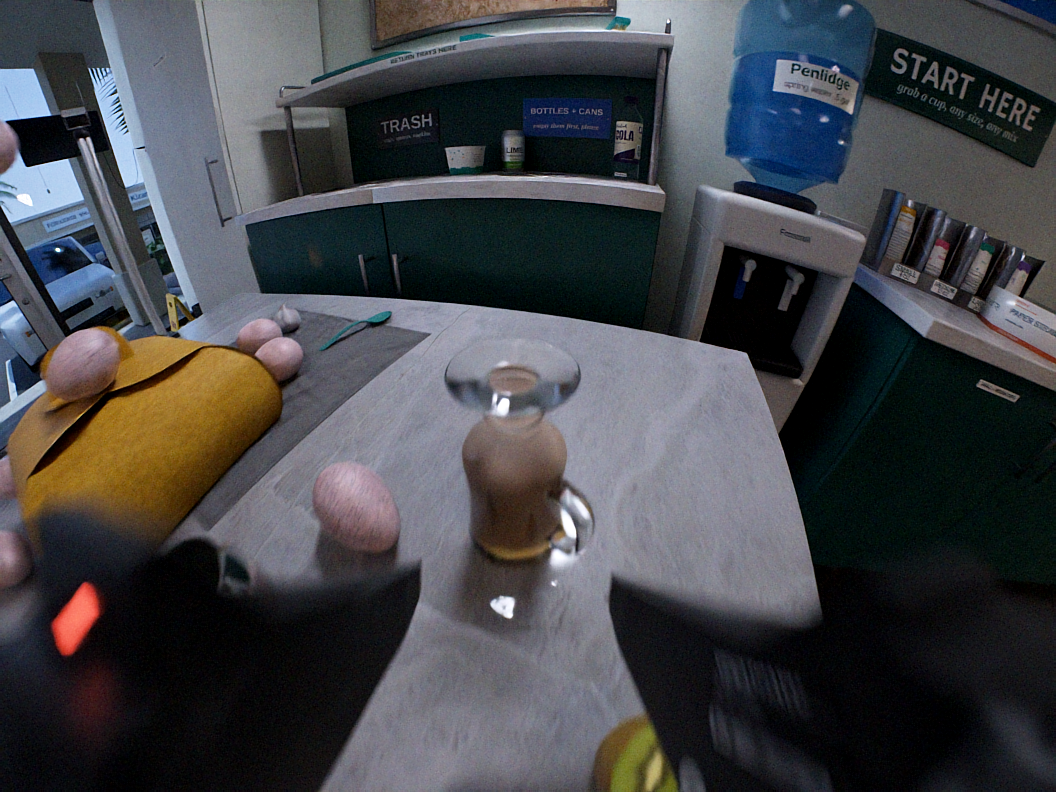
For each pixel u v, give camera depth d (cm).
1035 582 56.0
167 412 22.5
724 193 48.7
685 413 37.4
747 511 27.0
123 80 86.1
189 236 88.7
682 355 47.3
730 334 72.4
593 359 45.7
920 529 60.2
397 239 65.7
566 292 63.3
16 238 70.0
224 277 96.2
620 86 69.7
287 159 86.2
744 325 70.4
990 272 42.3
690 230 76.6
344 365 44.5
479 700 16.7
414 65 57.6
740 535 25.2
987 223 47.7
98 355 17.1
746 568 22.8
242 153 70.2
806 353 60.6
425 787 12.3
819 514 69.5
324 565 23.0
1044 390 29.1
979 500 47.8
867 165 58.3
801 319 63.9
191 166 69.1
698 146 75.2
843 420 60.0
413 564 9.0
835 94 31.5
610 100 72.9
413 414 36.9
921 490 54.0
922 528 59.8
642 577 23.1
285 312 51.0
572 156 86.5
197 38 42.2
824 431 67.1
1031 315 30.2
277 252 76.4
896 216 49.1
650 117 73.0
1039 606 51.6
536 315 56.0
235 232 81.9
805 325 61.8
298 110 81.0
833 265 46.8
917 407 44.9
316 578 22.0
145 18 37.2
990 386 35.1
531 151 88.6
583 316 65.3
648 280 56.9
